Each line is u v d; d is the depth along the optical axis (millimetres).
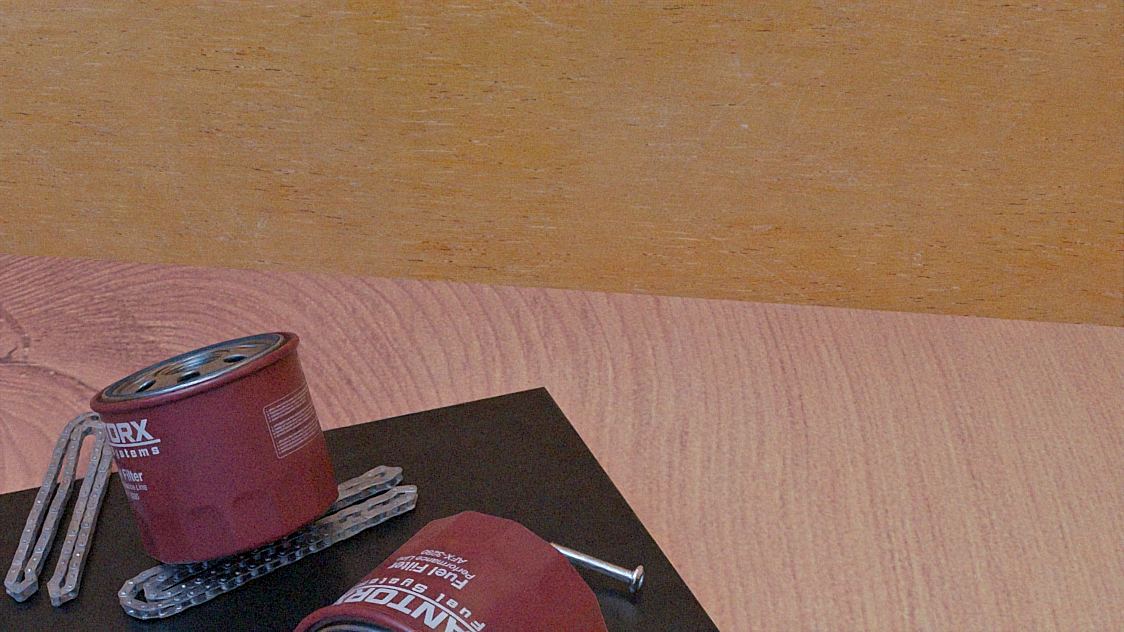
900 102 851
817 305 946
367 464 734
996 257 916
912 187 887
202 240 936
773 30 827
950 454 833
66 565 648
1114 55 823
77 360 863
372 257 939
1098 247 907
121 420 611
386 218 920
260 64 856
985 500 803
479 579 507
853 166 880
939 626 725
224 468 608
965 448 838
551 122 872
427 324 910
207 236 934
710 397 866
